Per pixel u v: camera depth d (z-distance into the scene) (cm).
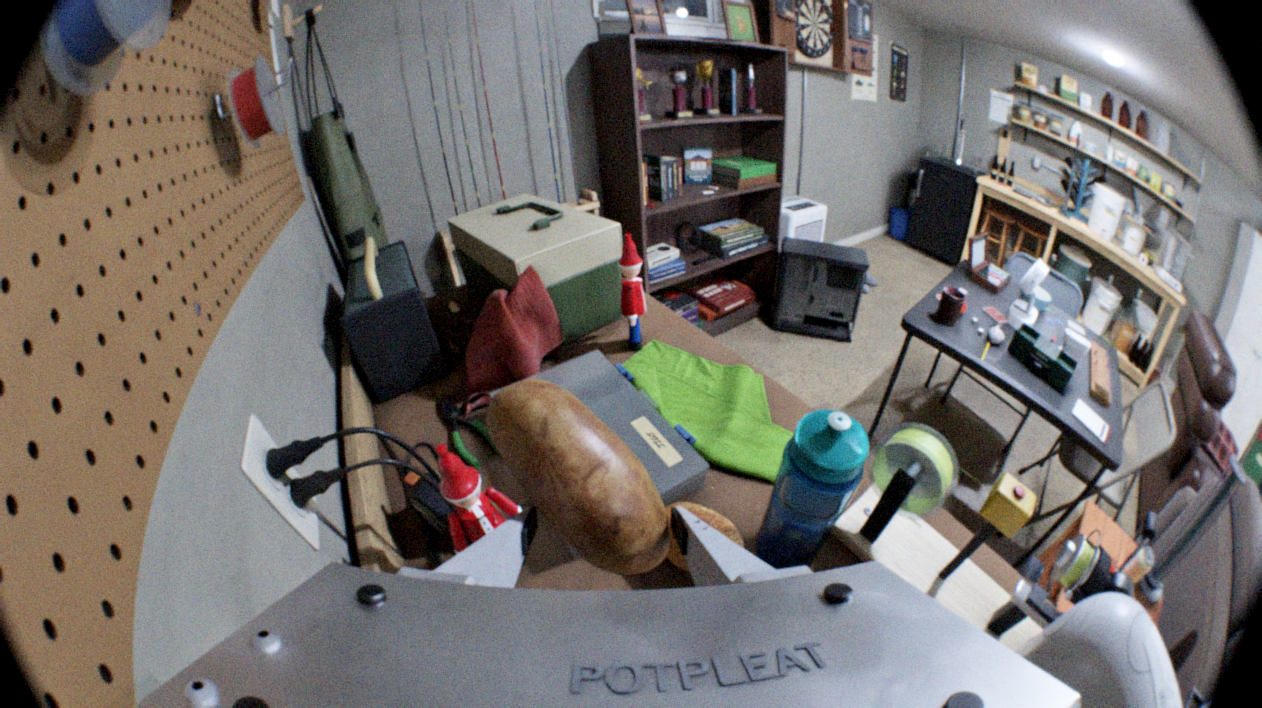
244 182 30.1
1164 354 136.5
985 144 249.9
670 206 167.9
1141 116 88.9
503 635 5.9
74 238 5.5
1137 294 156.0
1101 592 14.6
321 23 83.9
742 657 5.3
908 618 5.5
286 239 51.2
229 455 20.7
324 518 33.7
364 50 99.2
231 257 25.1
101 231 7.6
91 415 6.4
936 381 185.7
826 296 209.4
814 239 234.7
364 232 88.9
